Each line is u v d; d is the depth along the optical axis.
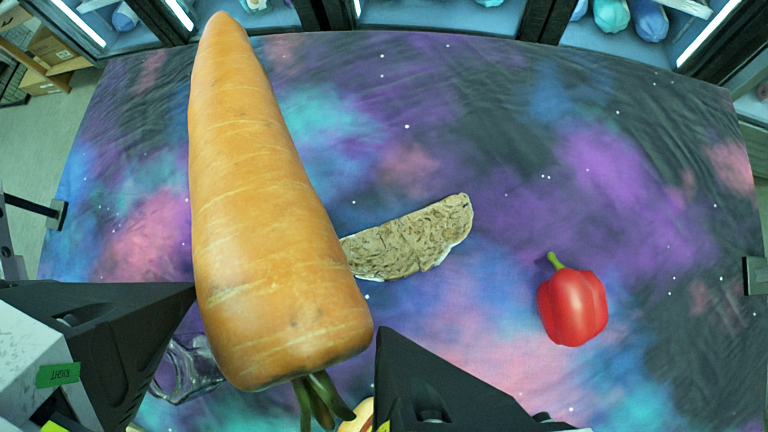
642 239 0.360
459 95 0.437
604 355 0.326
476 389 0.073
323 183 0.416
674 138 0.394
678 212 0.364
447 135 0.421
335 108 0.447
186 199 0.429
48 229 0.444
